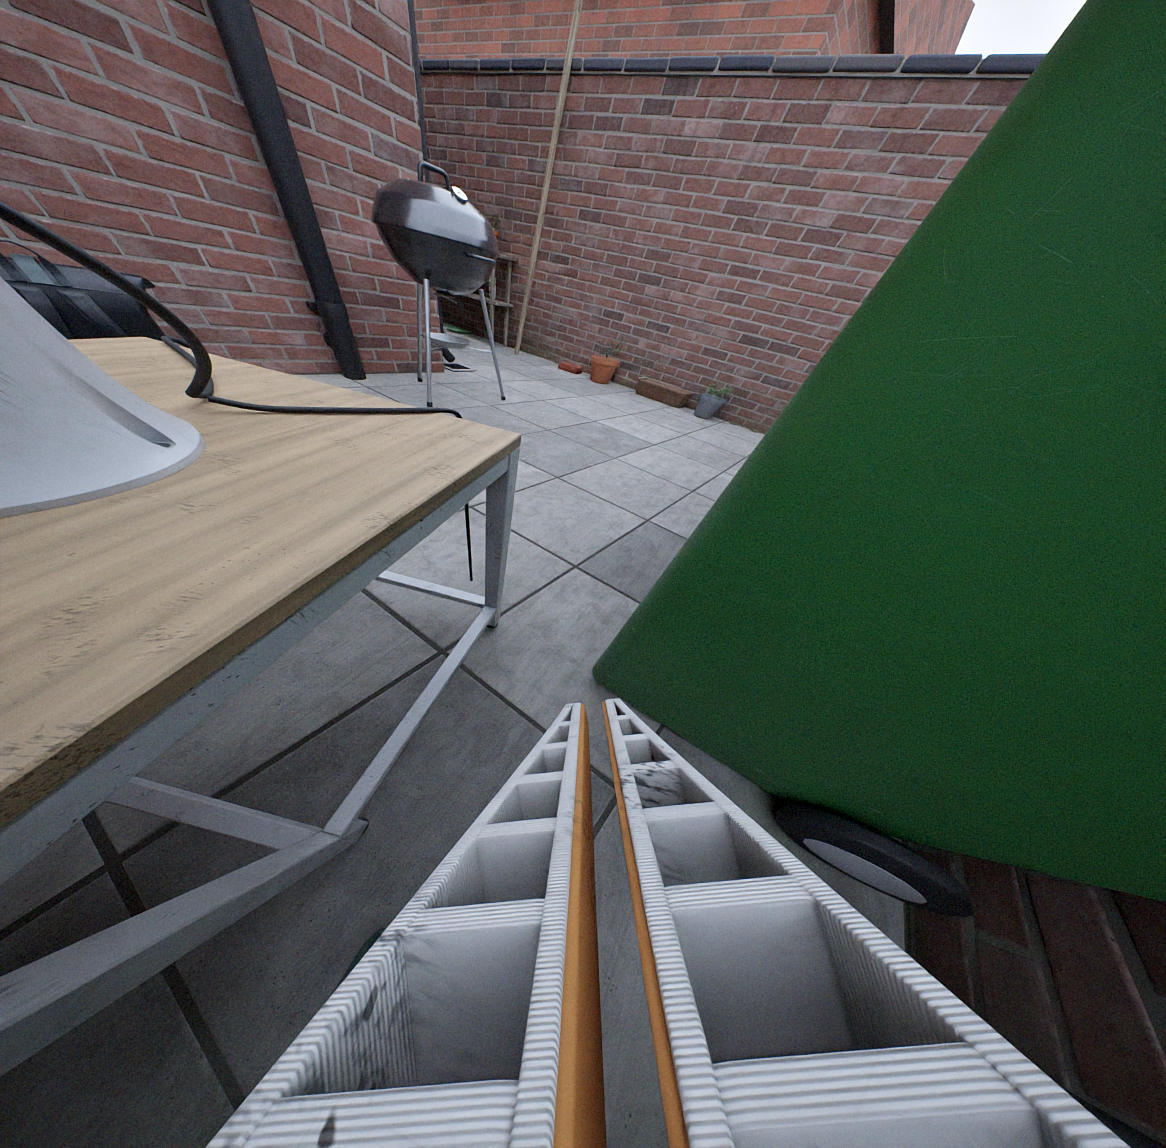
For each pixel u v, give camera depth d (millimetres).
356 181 1319
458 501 241
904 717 258
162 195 1056
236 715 501
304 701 534
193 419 212
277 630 133
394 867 411
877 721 278
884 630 214
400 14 1120
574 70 1914
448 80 2277
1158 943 321
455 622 704
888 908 474
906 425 140
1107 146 83
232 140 1072
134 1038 299
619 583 903
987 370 118
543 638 717
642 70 1774
